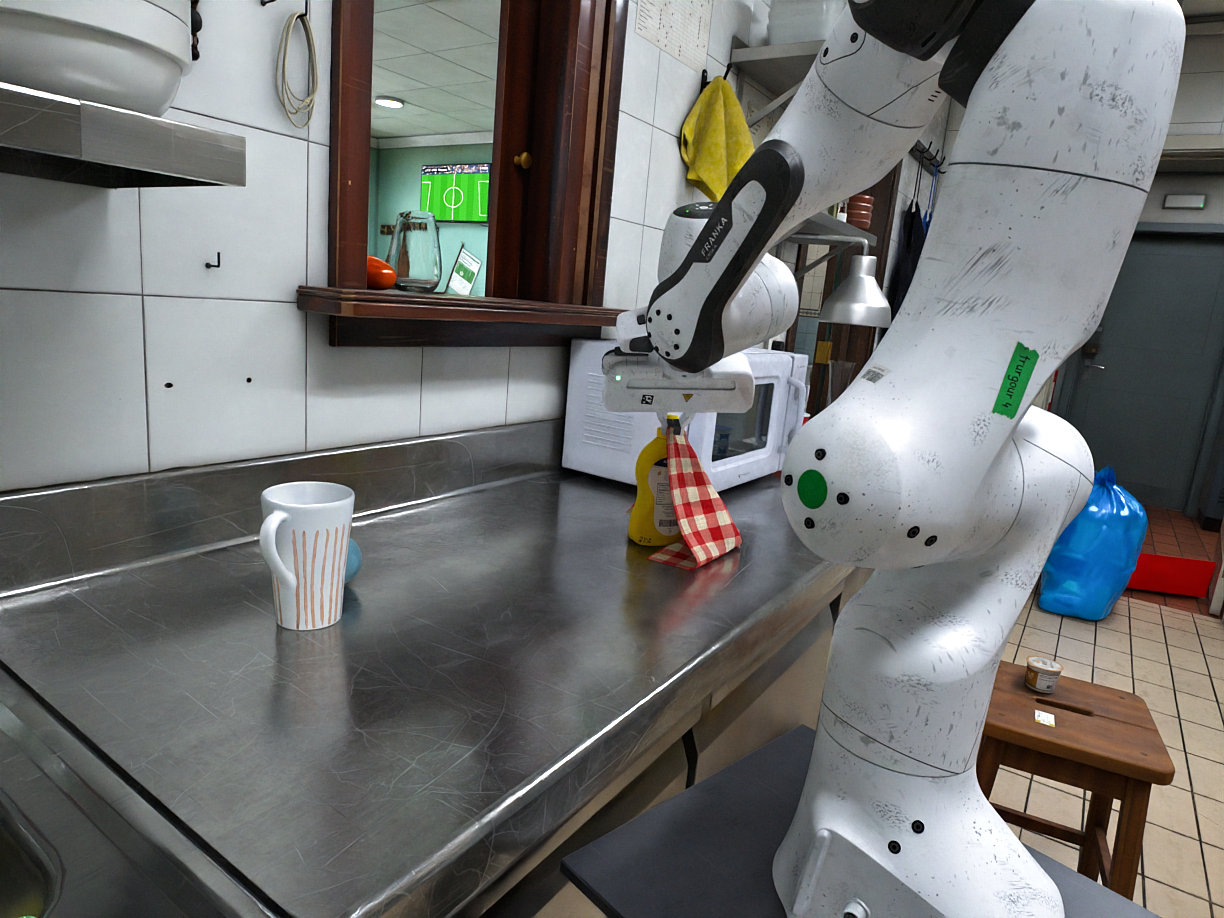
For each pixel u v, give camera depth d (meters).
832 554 0.447
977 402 0.422
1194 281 5.480
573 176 1.404
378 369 1.101
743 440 1.447
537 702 0.648
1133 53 0.377
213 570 0.862
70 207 0.744
